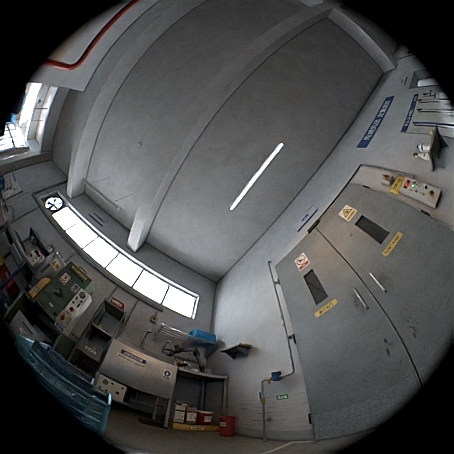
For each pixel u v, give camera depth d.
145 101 1.872
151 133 2.189
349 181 1.549
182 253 3.341
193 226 3.025
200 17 0.856
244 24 1.022
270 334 1.363
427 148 0.390
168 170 2.067
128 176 2.545
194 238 3.151
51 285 0.653
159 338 1.769
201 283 3.400
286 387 0.723
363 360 0.424
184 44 1.291
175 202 2.802
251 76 1.717
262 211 2.851
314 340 0.866
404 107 0.651
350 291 0.876
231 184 2.638
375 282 0.712
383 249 0.768
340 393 0.352
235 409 0.786
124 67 1.238
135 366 0.842
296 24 0.696
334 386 0.431
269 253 2.458
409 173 0.689
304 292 1.309
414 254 0.485
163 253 3.358
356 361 0.461
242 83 1.795
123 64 1.151
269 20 0.893
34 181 1.311
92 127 1.749
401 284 0.502
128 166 2.451
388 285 0.598
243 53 1.191
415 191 0.578
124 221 3.010
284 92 1.829
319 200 1.992
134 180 2.588
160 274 2.843
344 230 1.262
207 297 3.159
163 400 0.906
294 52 1.340
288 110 1.988
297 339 1.005
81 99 1.479
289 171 2.492
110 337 1.052
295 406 0.503
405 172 0.740
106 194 2.704
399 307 0.435
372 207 1.027
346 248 1.139
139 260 2.728
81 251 1.776
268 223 2.959
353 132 1.796
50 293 0.596
